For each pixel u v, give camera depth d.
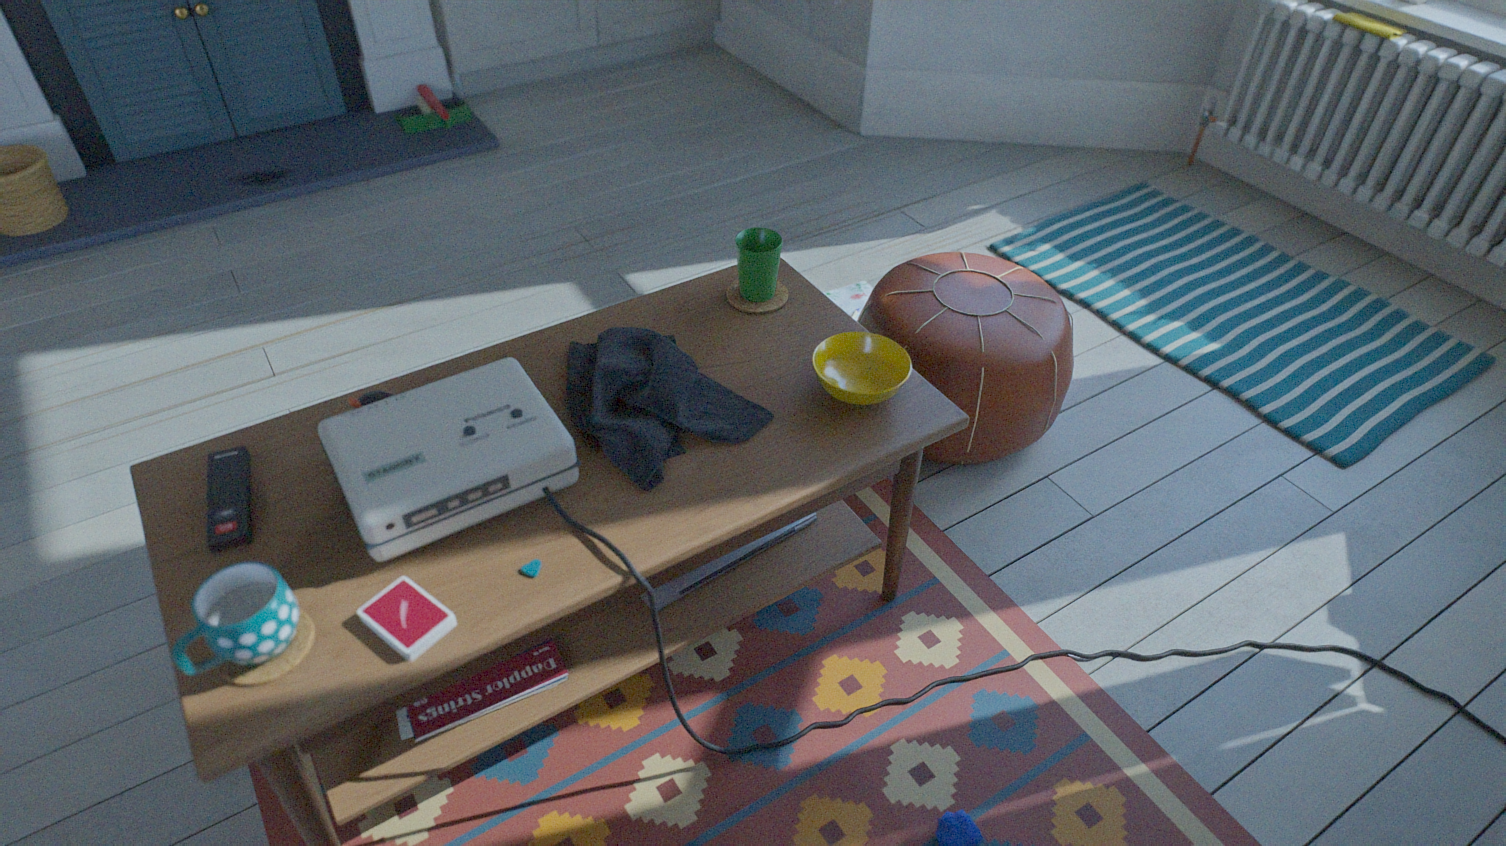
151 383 2.003
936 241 2.489
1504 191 2.246
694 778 1.379
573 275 2.335
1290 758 1.428
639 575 1.107
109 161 2.631
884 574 1.585
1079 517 1.780
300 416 1.299
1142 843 1.323
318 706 0.976
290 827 1.314
